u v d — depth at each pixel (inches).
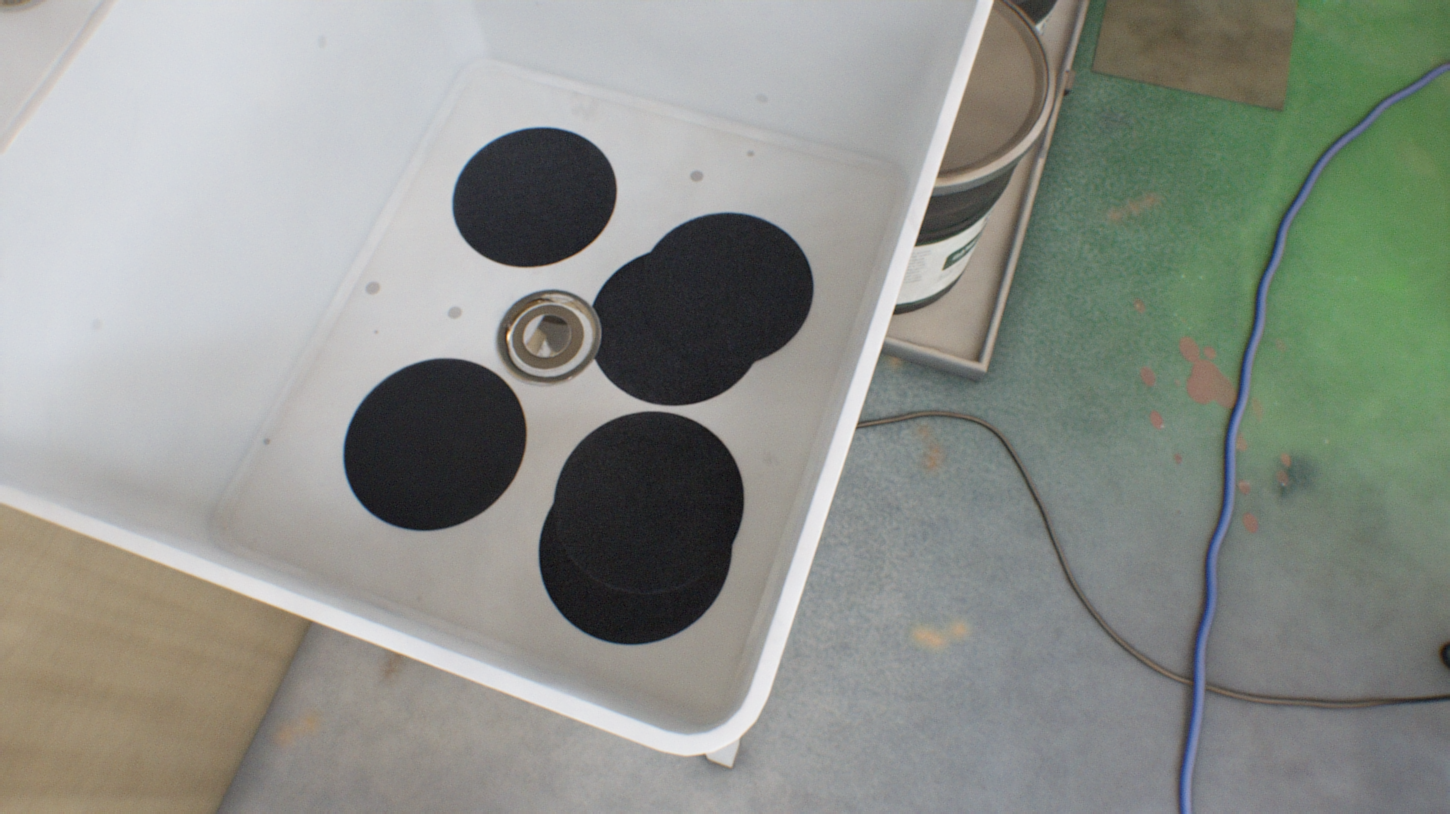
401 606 29.01
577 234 33.61
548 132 35.28
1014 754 46.95
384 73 32.08
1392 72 61.00
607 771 47.42
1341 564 49.71
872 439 53.28
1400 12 62.73
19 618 31.92
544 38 34.45
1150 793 46.06
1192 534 50.60
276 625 47.31
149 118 23.94
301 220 30.23
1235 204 57.90
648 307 32.37
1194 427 52.78
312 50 28.63
